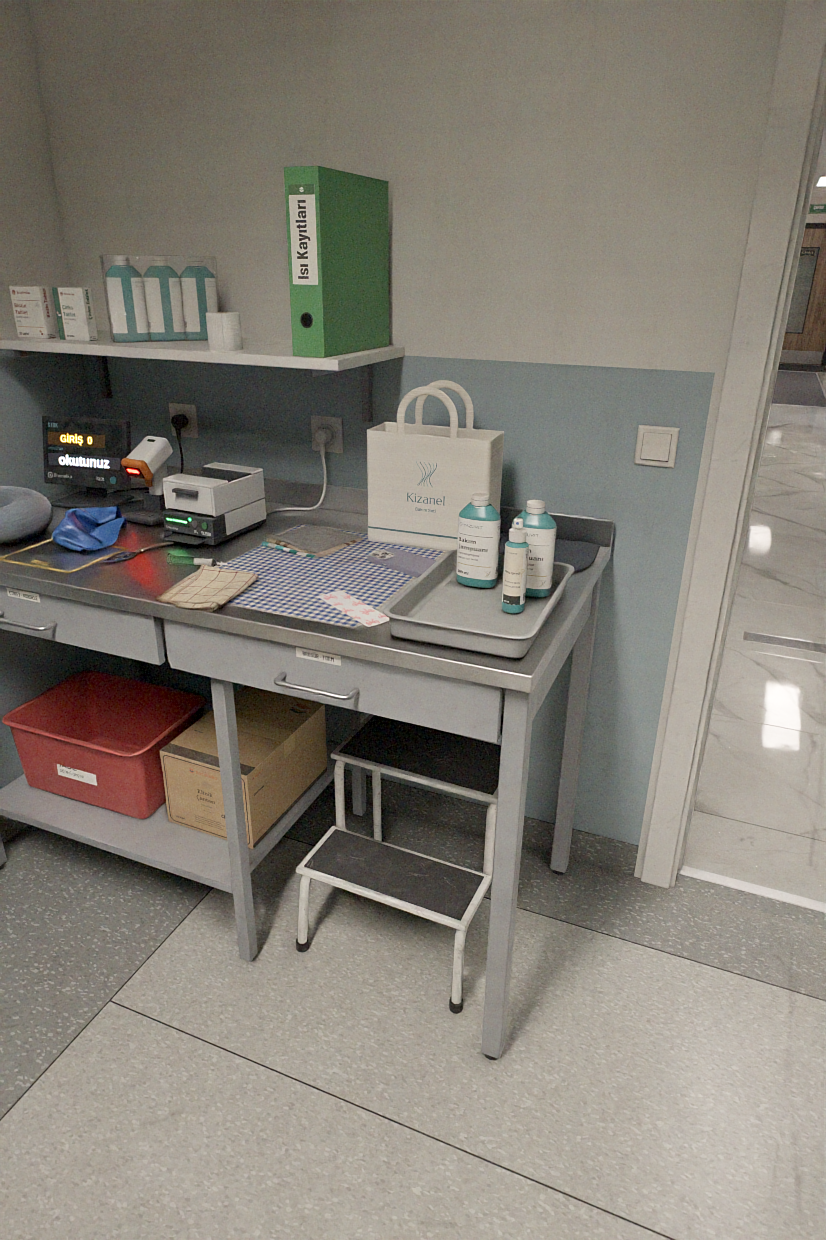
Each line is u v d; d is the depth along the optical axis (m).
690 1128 1.444
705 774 2.461
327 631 1.302
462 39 1.486
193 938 1.837
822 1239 1.281
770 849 2.145
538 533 1.384
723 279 1.468
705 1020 1.653
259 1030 1.618
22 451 1.979
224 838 1.820
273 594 1.443
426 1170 1.371
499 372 1.691
